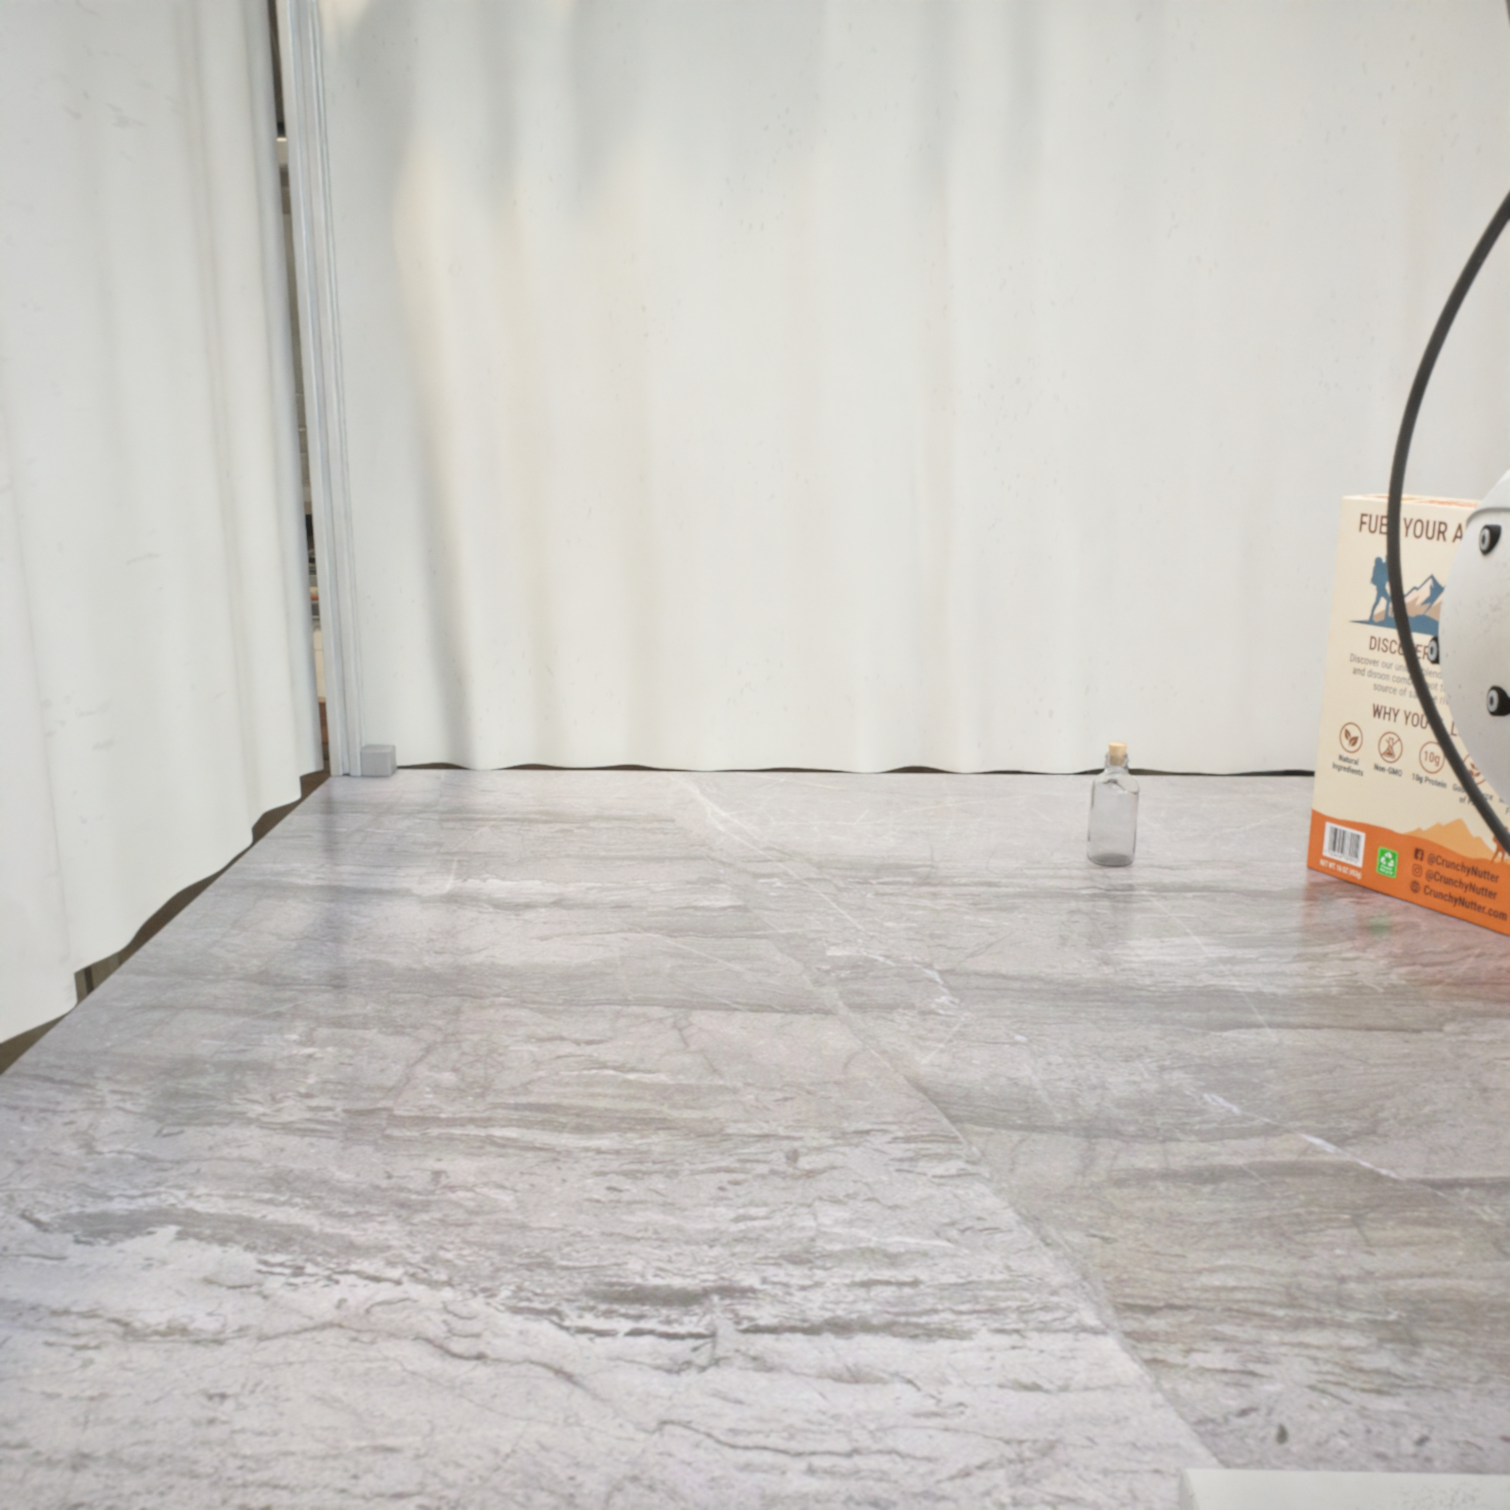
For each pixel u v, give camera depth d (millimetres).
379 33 1406
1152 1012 987
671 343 1459
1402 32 1373
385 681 1556
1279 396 1472
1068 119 1403
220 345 1295
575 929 1128
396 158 1433
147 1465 584
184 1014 982
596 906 1175
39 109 966
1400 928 1132
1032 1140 826
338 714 1521
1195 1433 601
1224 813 1415
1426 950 1090
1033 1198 769
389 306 1473
